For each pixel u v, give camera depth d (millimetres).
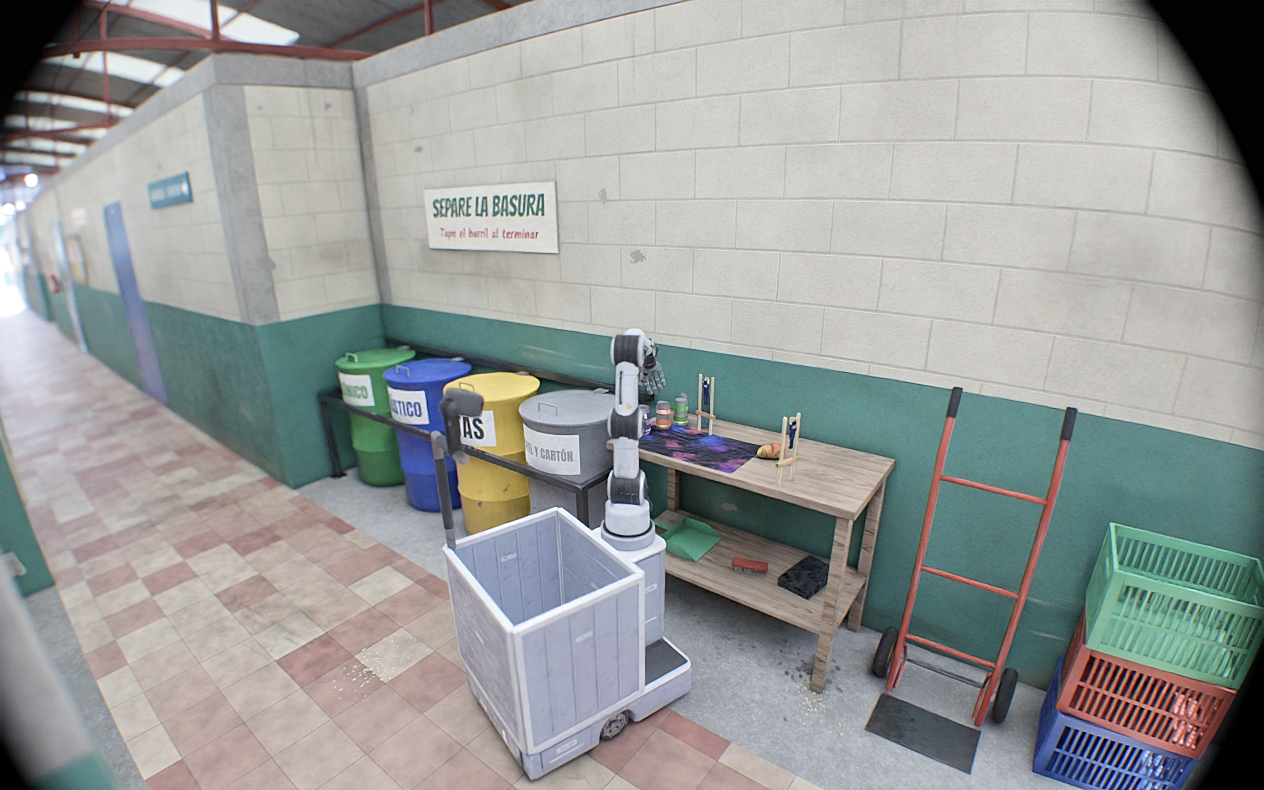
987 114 1757
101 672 2330
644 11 2357
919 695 2220
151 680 2313
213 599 2860
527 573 2309
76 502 3843
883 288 2140
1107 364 1759
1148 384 1697
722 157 2363
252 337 3683
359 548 3315
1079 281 1743
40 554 2834
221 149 3228
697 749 2047
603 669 1916
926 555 2337
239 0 4761
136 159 4360
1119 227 1626
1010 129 1731
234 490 4016
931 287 2036
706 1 2189
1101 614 1589
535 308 3283
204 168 3464
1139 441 1756
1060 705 1747
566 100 2736
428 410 3435
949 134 1846
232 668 2411
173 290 4544
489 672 1940
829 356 2346
